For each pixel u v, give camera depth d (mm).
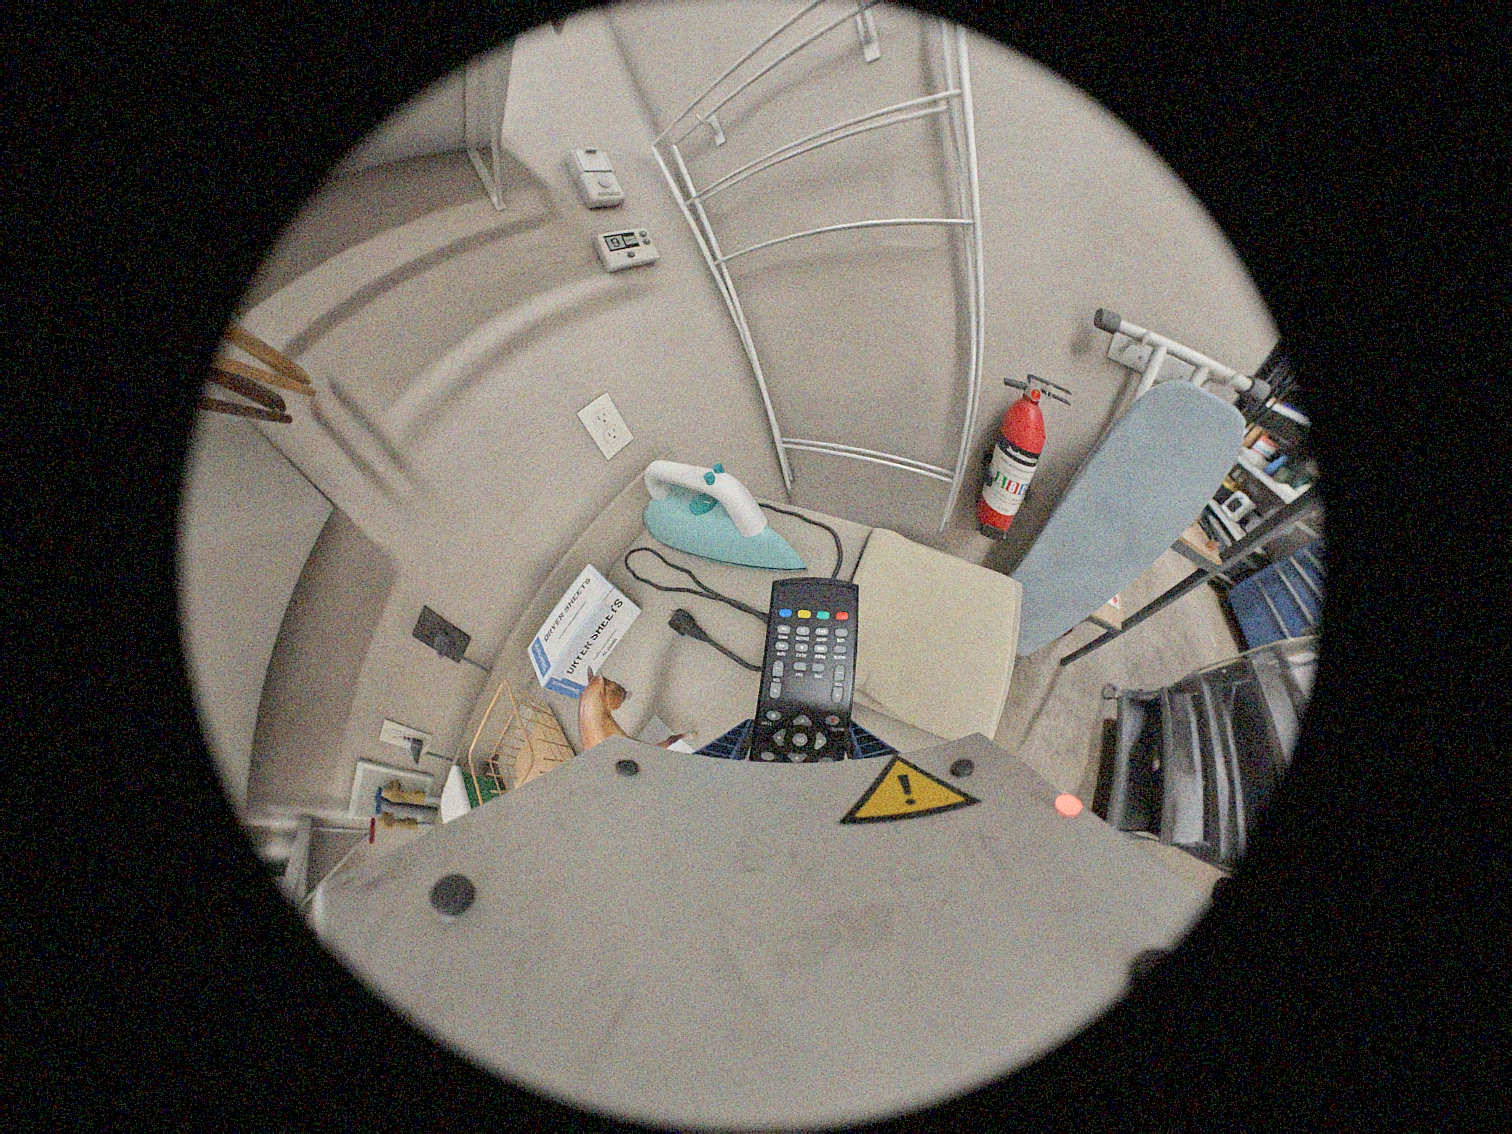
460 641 249
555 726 294
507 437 260
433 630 199
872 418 569
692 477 307
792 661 134
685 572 405
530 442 298
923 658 232
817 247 250
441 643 199
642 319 342
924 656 233
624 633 374
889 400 500
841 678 123
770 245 260
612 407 390
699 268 347
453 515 217
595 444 400
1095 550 212
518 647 332
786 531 401
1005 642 196
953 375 345
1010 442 290
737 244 295
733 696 279
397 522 127
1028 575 413
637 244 204
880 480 712
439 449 164
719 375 557
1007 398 288
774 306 432
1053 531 294
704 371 519
